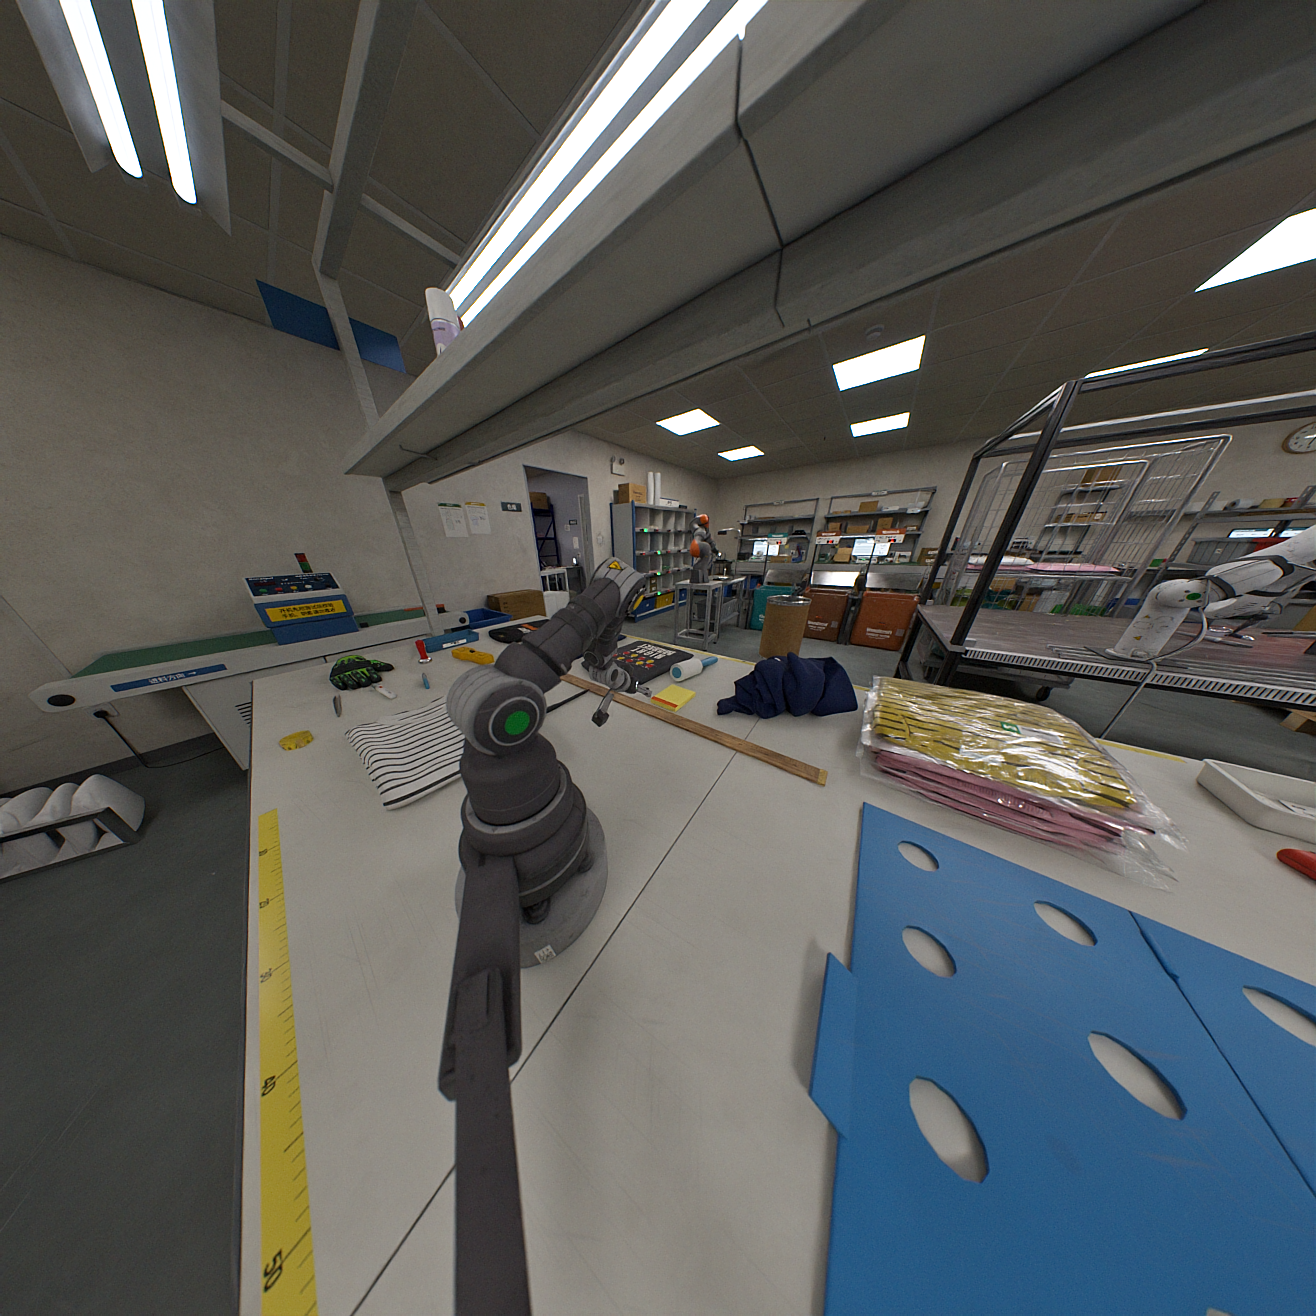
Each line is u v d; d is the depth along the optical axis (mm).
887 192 212
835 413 3302
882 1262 161
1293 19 132
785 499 6019
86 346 1436
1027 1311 150
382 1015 257
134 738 1776
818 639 3749
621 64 480
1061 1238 166
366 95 513
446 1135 204
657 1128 204
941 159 195
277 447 1938
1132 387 2883
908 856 373
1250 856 362
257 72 852
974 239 211
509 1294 101
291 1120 210
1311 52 132
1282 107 149
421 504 2598
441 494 2695
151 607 1722
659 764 538
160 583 1727
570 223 254
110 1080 727
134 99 503
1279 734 1822
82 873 1206
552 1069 228
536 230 729
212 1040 783
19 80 855
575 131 539
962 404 3161
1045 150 174
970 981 262
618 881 354
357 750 549
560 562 6273
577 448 3690
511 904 226
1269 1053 222
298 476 2032
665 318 327
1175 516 1671
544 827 266
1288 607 2066
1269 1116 198
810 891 339
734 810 443
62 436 1441
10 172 1058
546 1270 165
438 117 951
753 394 2820
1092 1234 167
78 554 1532
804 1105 211
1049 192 183
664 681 858
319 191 1137
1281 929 296
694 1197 182
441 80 876
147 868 1218
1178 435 3410
